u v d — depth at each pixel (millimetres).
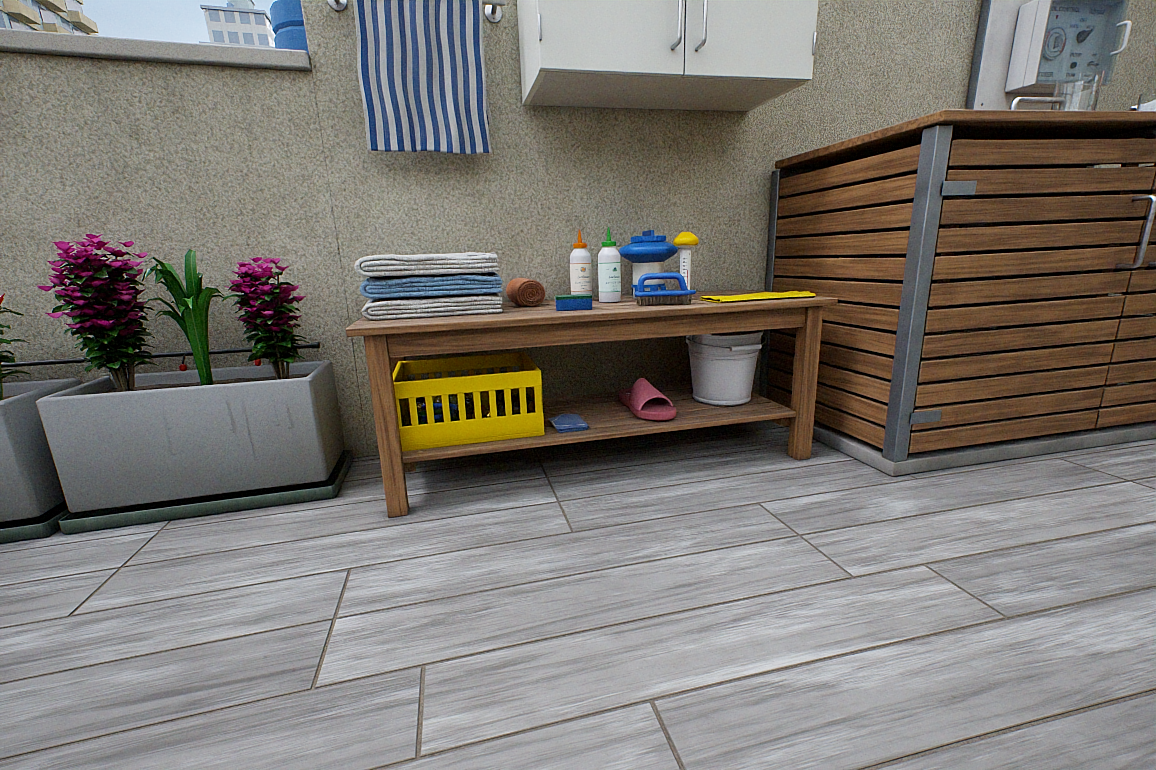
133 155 1299
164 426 1205
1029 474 1331
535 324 1175
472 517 1201
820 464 1432
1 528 1237
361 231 1455
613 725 662
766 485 1312
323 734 668
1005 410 1372
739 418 1398
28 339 1335
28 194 1270
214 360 1443
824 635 804
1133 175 1289
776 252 1717
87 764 647
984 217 1216
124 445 1195
